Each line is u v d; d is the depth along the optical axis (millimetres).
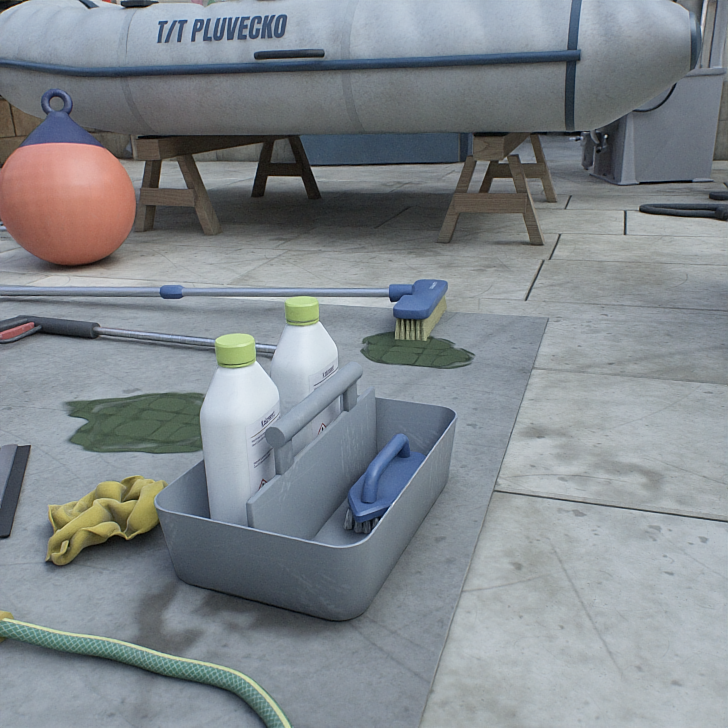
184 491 836
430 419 999
